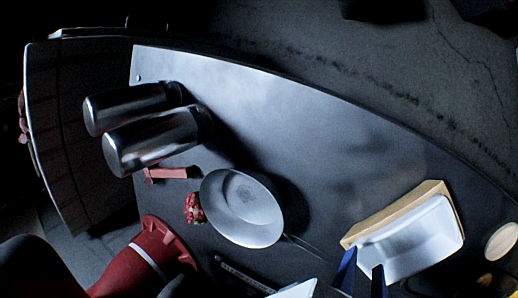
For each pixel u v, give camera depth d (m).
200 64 0.223
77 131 0.335
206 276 0.415
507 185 0.578
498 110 0.542
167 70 0.248
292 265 0.275
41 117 0.222
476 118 0.649
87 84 0.317
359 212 0.203
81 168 0.375
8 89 0.288
